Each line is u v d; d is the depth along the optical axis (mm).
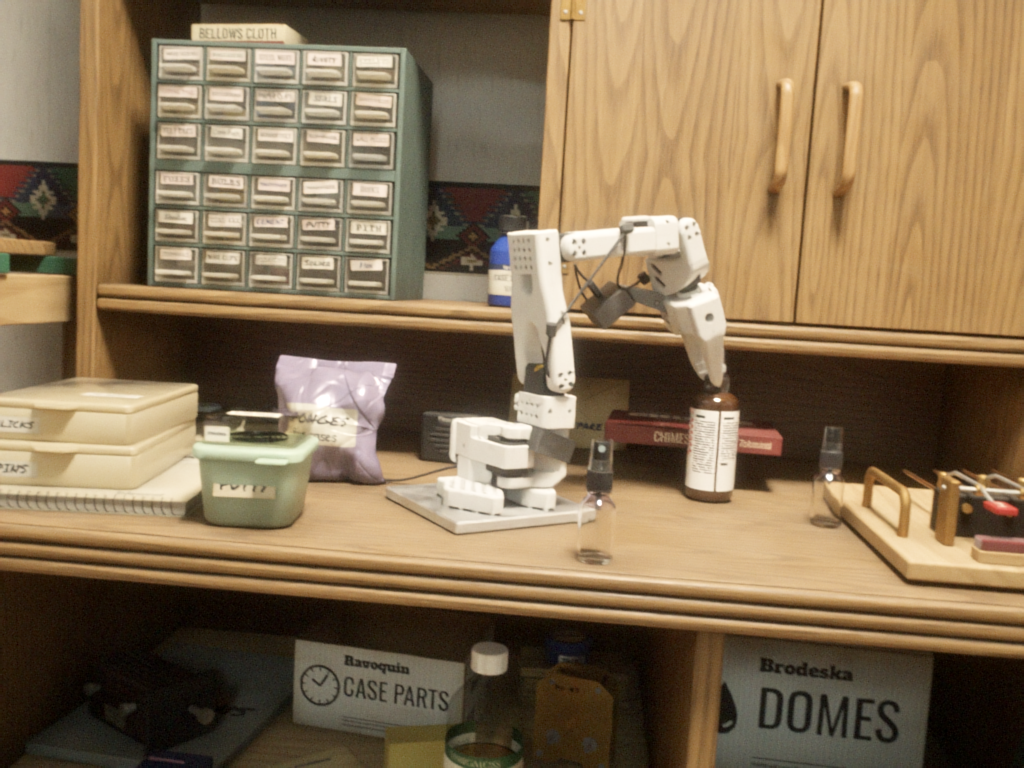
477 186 1305
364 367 969
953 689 1137
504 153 1297
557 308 809
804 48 965
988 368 1106
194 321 1322
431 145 1305
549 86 992
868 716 1022
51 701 1018
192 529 752
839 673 1023
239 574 722
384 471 1023
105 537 727
